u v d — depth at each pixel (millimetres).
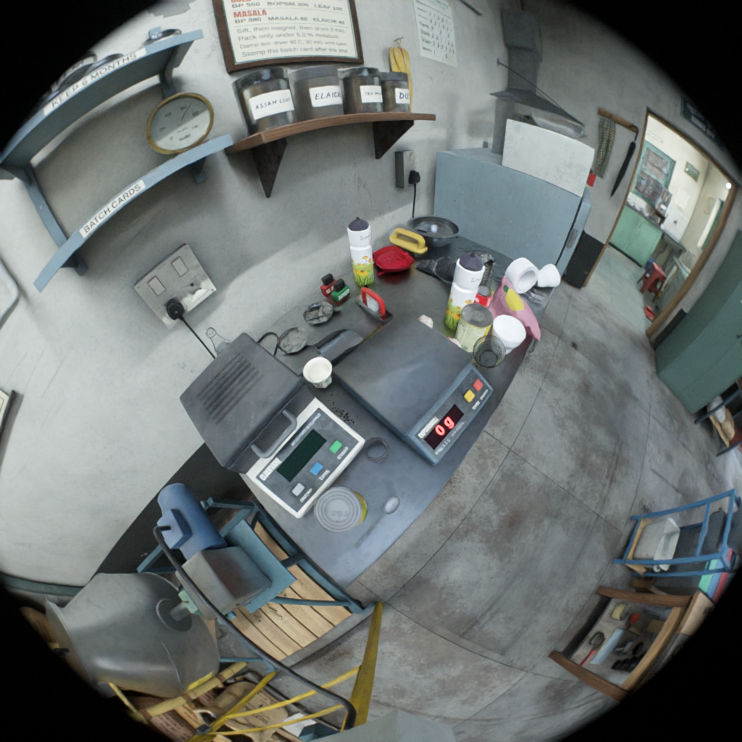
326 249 710
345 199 633
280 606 779
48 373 209
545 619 565
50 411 225
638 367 1267
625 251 2158
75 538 282
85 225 127
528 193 573
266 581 414
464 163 647
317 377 568
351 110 335
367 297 676
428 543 972
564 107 642
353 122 304
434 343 495
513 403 1309
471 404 456
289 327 675
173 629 208
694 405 802
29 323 137
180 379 552
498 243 818
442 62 373
